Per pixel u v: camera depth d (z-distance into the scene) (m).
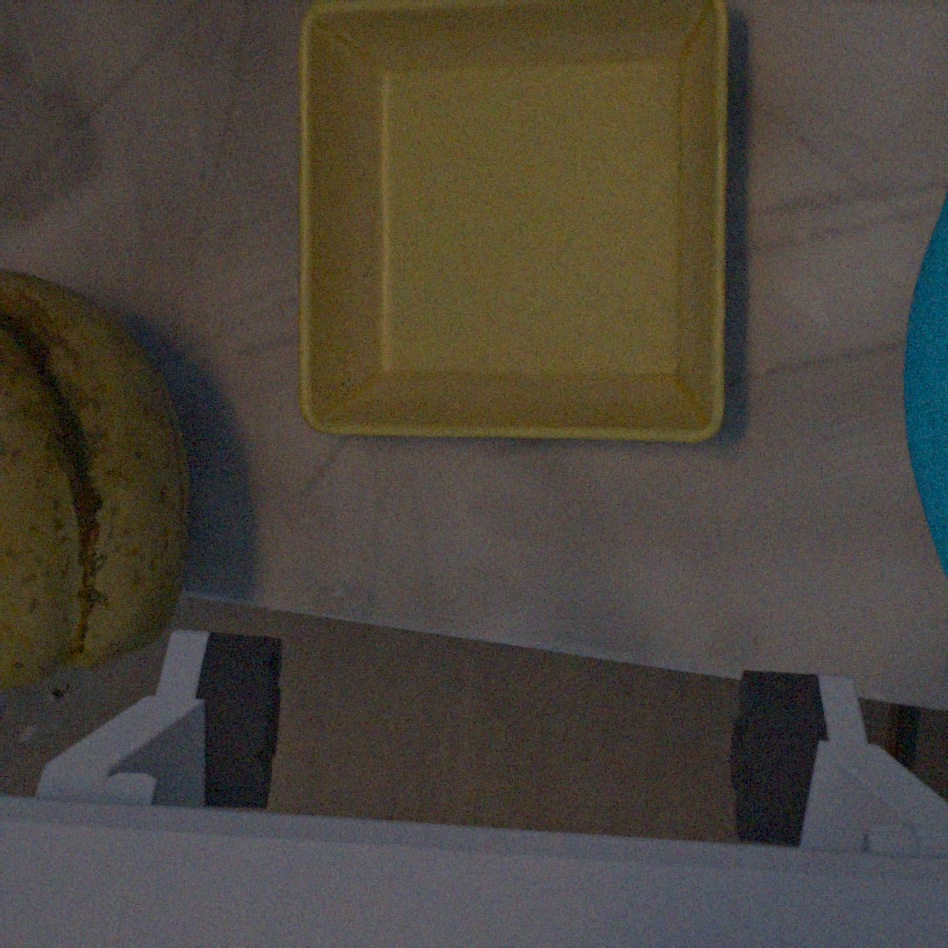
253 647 0.294
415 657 1.402
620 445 0.444
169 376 0.474
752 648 0.438
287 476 0.467
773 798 0.290
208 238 0.469
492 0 0.426
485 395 0.442
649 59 0.432
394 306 0.452
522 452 0.450
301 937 0.235
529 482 0.450
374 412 0.443
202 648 0.293
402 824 0.252
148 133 0.472
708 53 0.417
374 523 0.461
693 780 1.350
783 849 0.253
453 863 0.246
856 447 0.429
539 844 0.250
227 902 0.239
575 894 0.243
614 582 0.446
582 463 0.447
